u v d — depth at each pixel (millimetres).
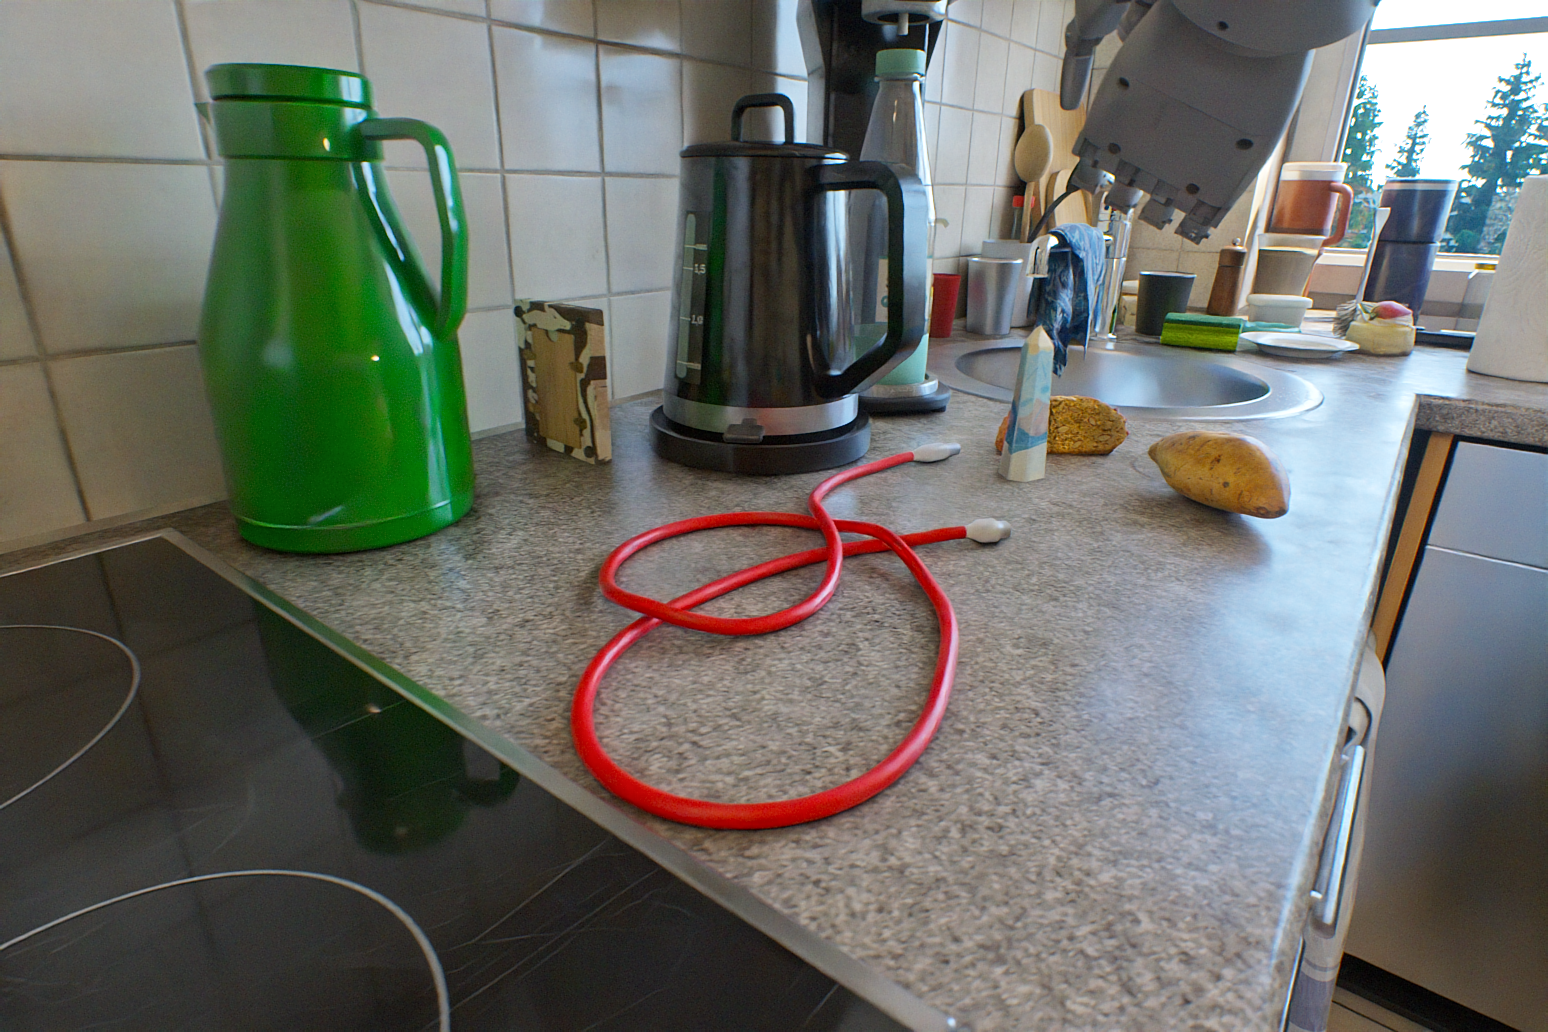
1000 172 1358
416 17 582
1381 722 1041
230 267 431
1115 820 283
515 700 343
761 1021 207
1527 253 962
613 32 712
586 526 518
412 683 342
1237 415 795
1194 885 257
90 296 476
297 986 214
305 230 429
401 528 480
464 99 622
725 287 592
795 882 255
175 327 511
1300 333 1190
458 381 504
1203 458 553
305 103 418
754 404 608
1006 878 258
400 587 436
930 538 493
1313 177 1439
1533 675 936
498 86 641
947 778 302
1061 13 1403
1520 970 1021
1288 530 532
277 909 236
